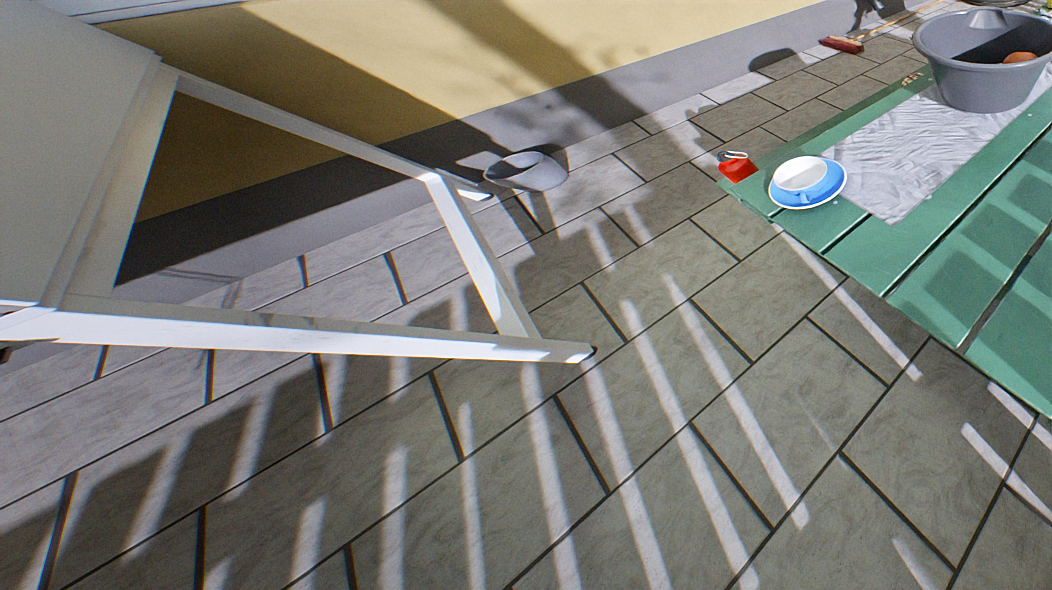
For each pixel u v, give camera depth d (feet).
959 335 1.686
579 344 3.313
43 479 2.744
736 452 2.862
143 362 3.352
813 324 3.618
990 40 3.258
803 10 7.648
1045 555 2.451
